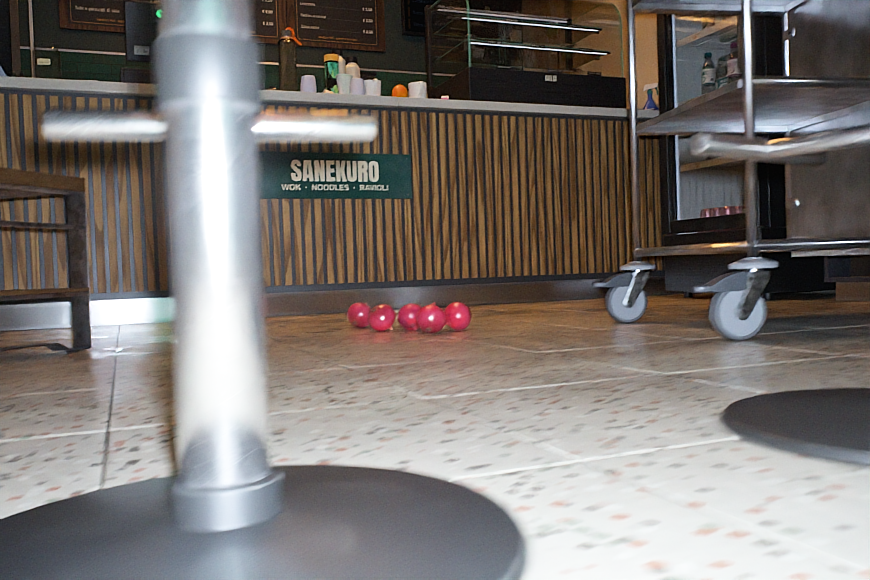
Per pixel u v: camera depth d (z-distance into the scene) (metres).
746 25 1.683
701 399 0.990
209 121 0.459
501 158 3.728
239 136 0.469
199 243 0.460
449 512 0.513
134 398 1.165
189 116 0.459
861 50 2.038
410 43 5.904
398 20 5.867
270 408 1.037
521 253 3.774
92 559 0.433
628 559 0.465
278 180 3.319
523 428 0.852
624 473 0.656
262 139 0.645
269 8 5.474
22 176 1.827
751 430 0.751
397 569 0.417
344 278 3.448
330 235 3.414
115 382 1.360
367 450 0.773
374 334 2.193
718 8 2.298
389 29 5.841
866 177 2.038
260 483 0.473
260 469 0.479
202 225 0.460
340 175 3.419
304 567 0.415
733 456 0.700
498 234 3.718
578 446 0.758
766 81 1.690
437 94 4.029
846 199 2.116
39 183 1.873
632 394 1.046
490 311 3.135
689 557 0.465
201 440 0.464
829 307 2.654
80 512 0.535
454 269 3.635
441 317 2.121
